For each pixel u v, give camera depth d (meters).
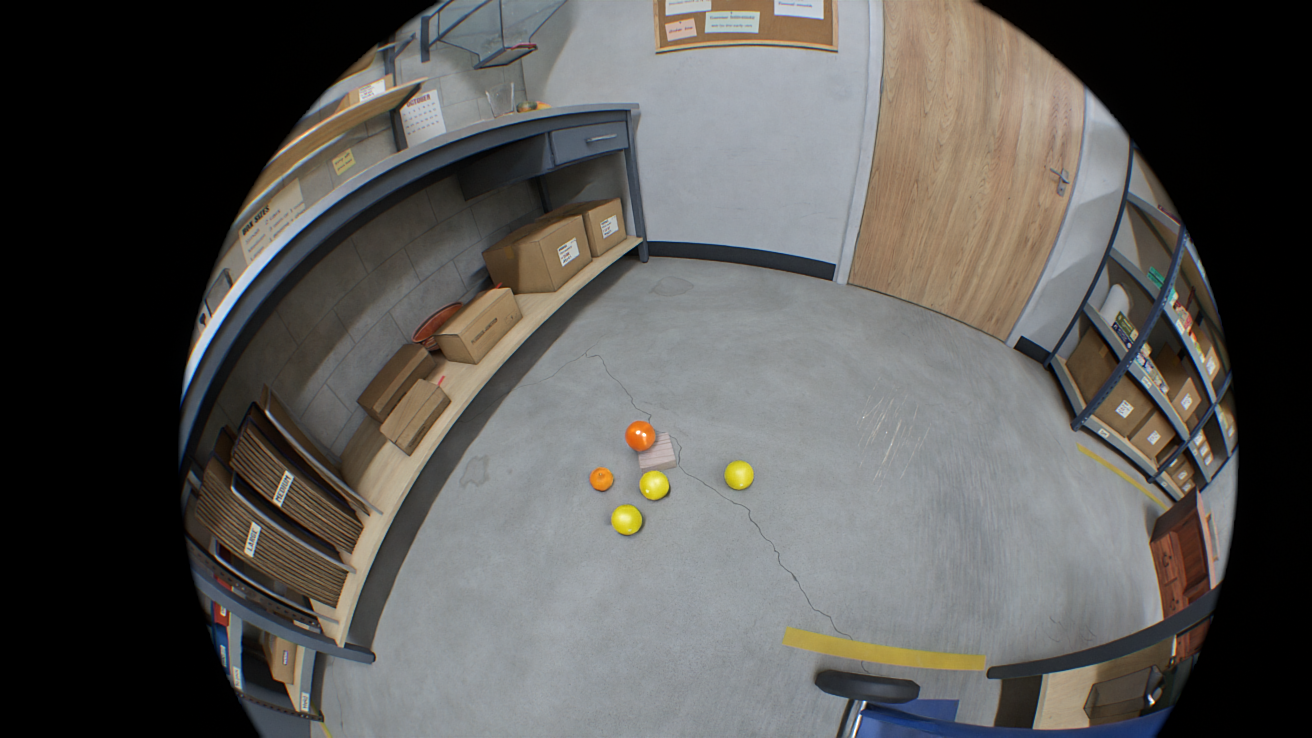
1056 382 1.056
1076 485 0.718
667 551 0.707
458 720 0.438
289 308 0.318
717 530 0.732
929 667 0.513
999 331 1.169
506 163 0.688
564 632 0.599
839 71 0.526
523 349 1.160
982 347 1.155
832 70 0.533
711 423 0.905
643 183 1.228
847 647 0.568
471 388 0.814
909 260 1.146
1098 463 0.761
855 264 1.285
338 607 0.406
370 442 0.723
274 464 0.242
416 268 0.844
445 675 0.501
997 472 0.780
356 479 0.639
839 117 0.721
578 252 1.144
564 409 0.956
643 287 1.376
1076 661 0.220
